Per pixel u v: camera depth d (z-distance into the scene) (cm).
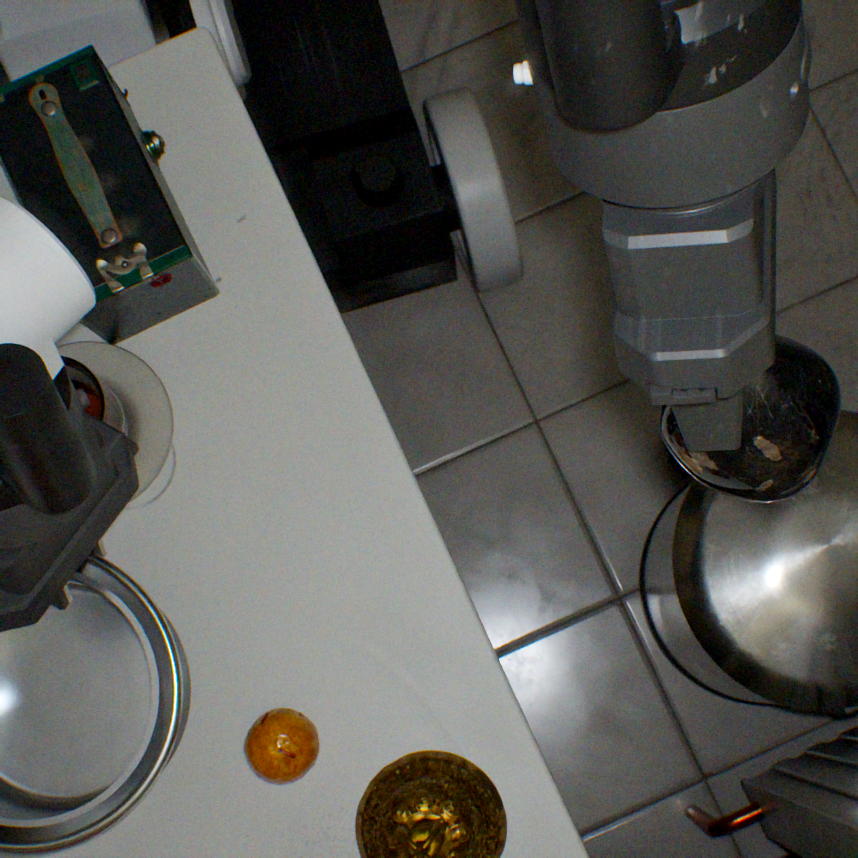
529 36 55.4
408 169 166.5
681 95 53.9
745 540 144.2
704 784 179.4
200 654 108.7
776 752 179.5
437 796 101.0
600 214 187.1
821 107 187.9
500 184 167.8
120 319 106.6
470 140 168.2
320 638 108.6
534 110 188.8
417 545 109.1
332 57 172.5
